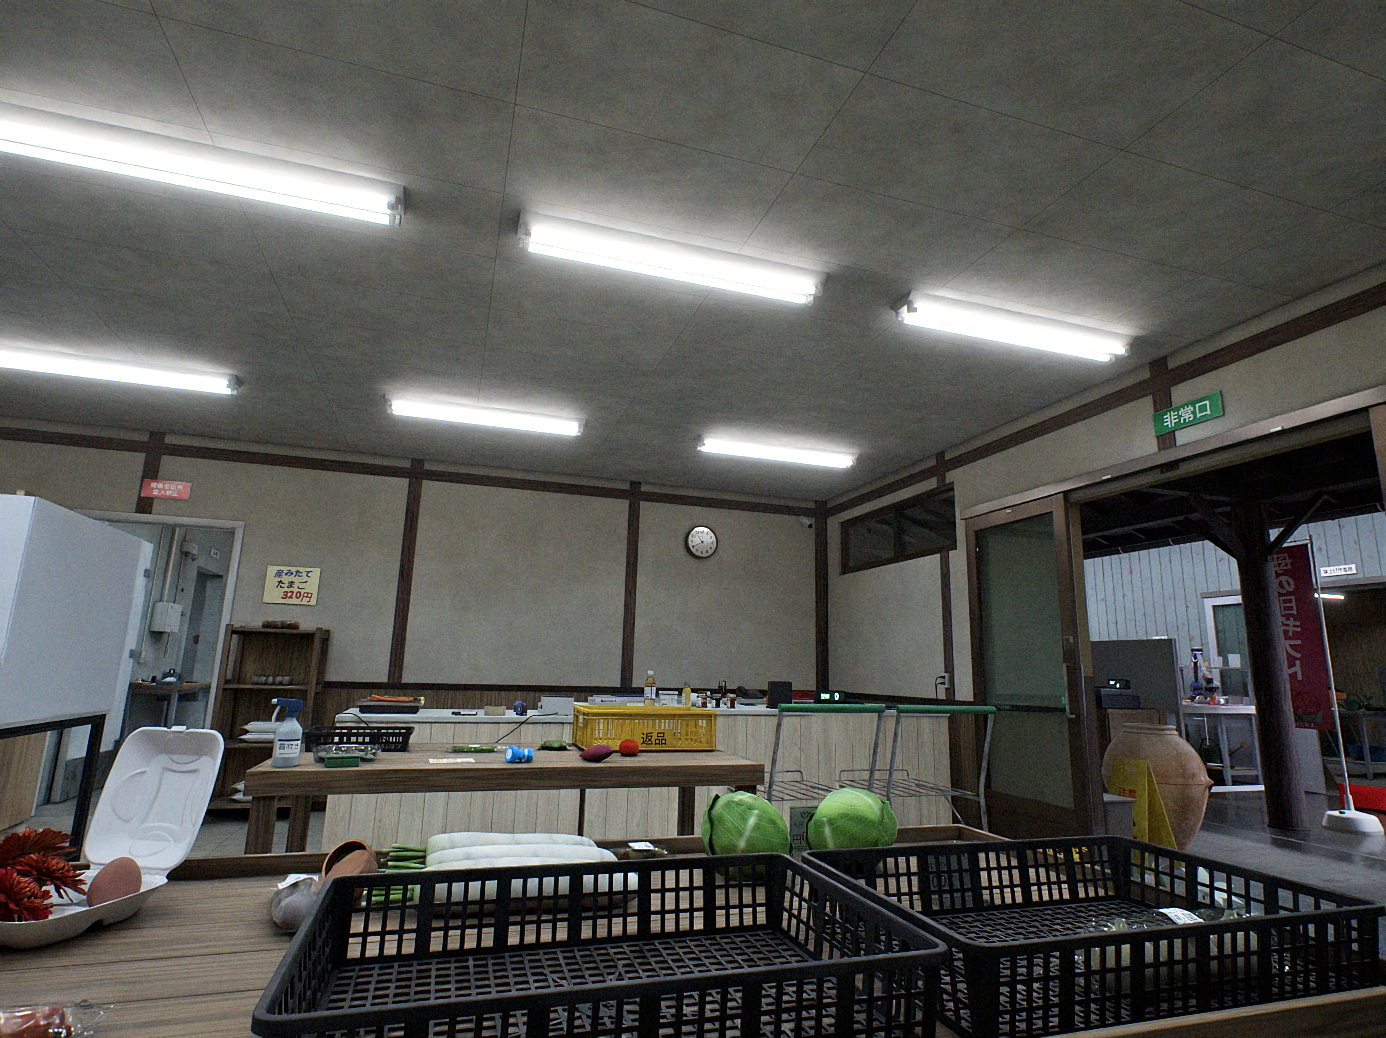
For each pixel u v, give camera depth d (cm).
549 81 212.9
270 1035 53.6
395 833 381.2
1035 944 73.9
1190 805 468.1
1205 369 359.0
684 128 229.9
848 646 656.3
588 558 639.9
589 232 282.2
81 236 298.3
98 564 330.6
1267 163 238.5
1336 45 193.9
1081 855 122.8
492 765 238.5
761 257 300.4
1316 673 607.2
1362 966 88.3
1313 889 97.4
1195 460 360.3
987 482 501.6
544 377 431.3
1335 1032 78.4
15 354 409.7
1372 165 238.1
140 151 240.4
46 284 338.0
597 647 628.2
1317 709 604.0
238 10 192.3
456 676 589.5
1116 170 243.6
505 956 92.0
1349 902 93.5
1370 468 541.5
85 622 323.7
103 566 335.4
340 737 262.4
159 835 113.9
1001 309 336.7
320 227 287.7
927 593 554.0
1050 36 193.5
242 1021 74.6
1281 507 655.6
